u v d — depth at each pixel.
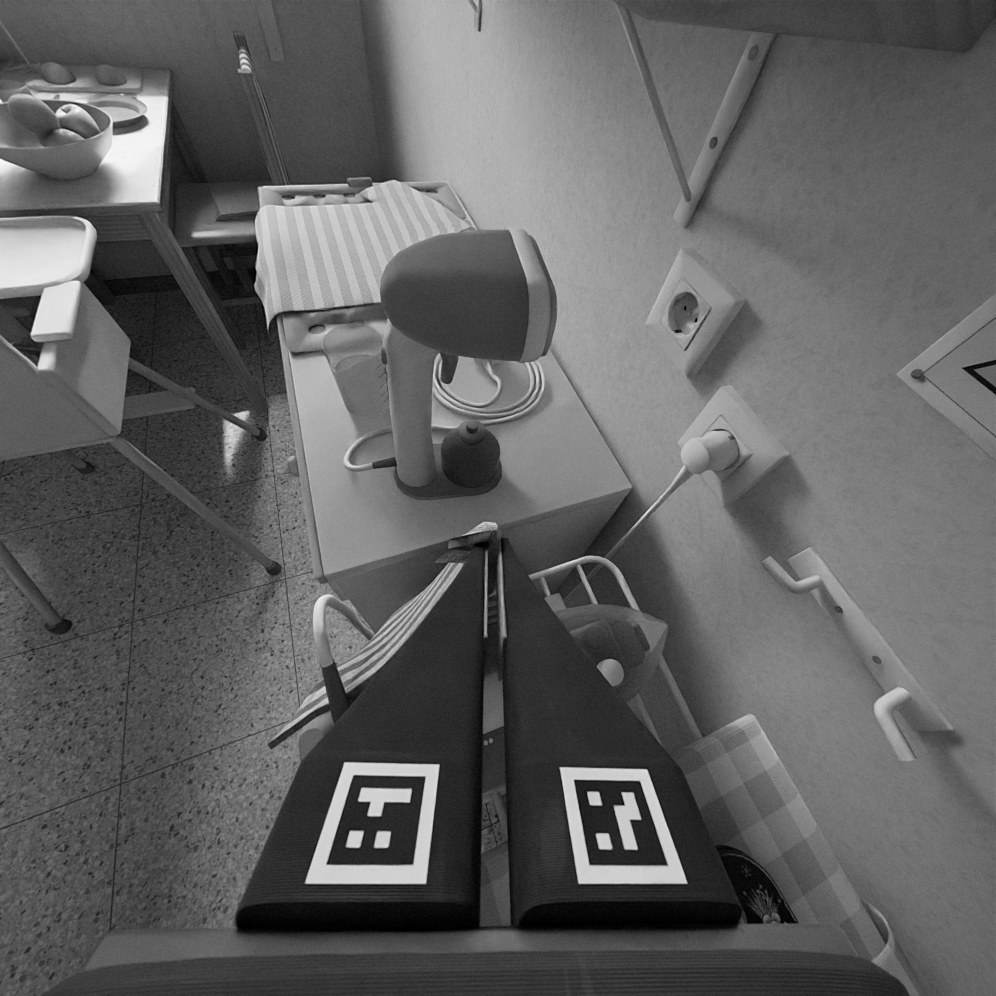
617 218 0.452
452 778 0.076
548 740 0.086
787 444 0.331
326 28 1.378
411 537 0.458
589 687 0.101
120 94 1.191
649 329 0.432
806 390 0.306
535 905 0.062
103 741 0.990
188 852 0.907
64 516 1.262
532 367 0.626
